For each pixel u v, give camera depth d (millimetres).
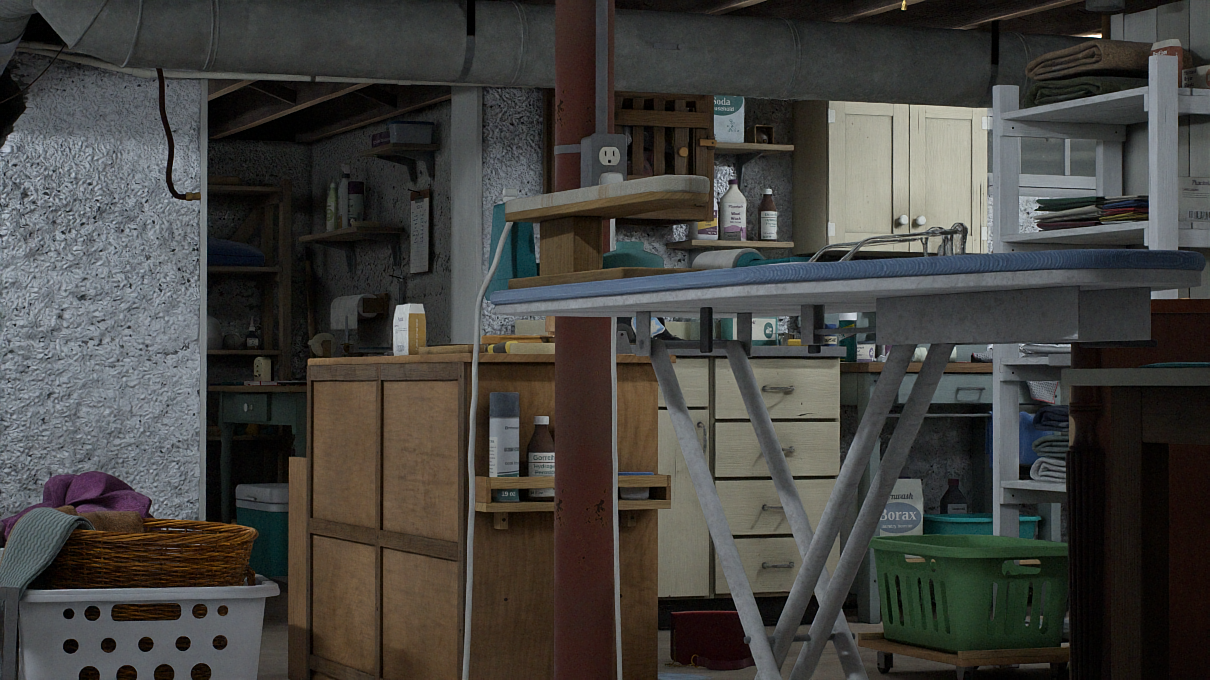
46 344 8184
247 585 6116
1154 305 4032
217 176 11276
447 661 5788
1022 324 2432
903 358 2670
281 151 11519
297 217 11545
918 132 9045
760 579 8474
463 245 8837
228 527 6047
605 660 3938
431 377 5880
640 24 7299
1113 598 3004
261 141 11485
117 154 8279
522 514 5725
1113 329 2427
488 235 8746
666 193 2968
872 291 2504
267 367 10534
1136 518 2963
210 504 11373
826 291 2542
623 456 5817
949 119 9101
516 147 8791
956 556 6699
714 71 7383
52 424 8184
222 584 5810
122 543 5692
